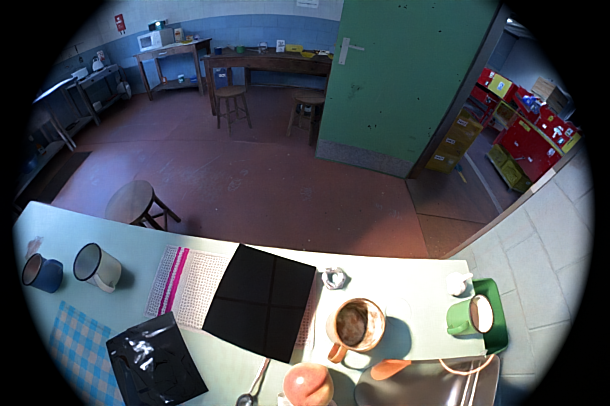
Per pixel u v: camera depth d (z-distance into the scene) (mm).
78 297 257
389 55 937
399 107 1214
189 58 2340
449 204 1657
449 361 152
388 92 1146
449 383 125
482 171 2229
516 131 1925
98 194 1264
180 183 1439
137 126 1949
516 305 518
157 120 2038
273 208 1393
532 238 506
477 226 1537
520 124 1824
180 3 1567
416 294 377
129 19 1536
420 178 1823
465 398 98
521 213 576
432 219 1509
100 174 1406
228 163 1625
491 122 4319
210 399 222
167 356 246
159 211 1260
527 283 491
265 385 254
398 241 1340
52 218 345
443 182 1855
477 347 296
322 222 1368
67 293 251
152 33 1631
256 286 341
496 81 2504
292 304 328
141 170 1486
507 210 657
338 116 1388
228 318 302
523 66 7974
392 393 179
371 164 1700
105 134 1838
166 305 304
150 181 1419
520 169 2140
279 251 410
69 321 219
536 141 1581
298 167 1677
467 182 1957
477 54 748
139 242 371
